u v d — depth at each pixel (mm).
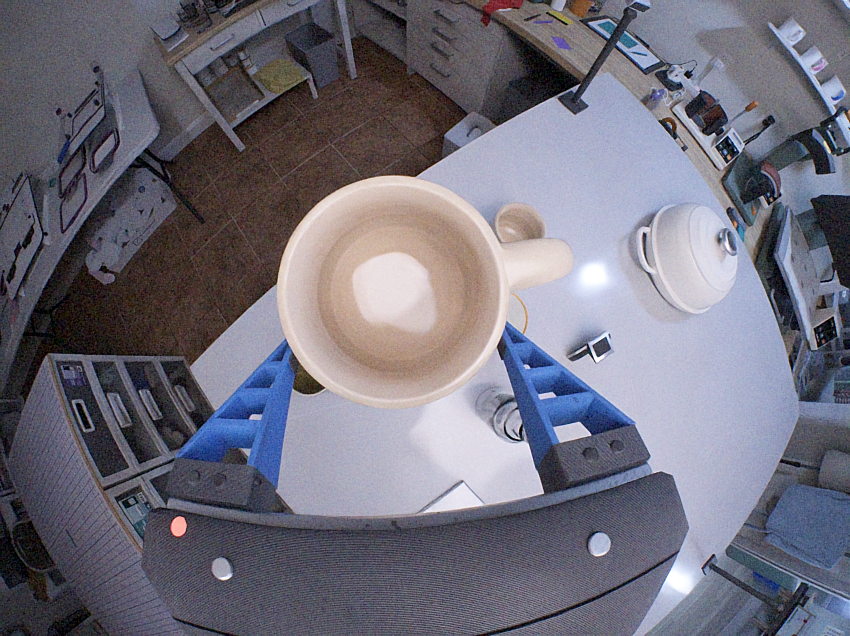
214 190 1470
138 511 572
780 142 552
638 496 57
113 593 429
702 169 719
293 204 1473
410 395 113
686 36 618
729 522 496
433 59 1298
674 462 513
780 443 526
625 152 586
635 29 794
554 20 767
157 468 766
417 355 186
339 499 489
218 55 876
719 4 365
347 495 490
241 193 1472
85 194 687
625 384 528
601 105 601
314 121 1532
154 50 798
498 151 568
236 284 1421
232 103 1311
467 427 511
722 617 1200
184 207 1454
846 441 528
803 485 738
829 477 542
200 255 1428
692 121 709
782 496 851
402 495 494
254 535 54
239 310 1407
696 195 588
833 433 652
